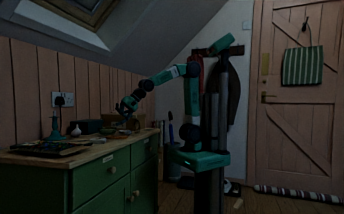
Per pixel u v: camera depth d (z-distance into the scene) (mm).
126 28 1465
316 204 2001
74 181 743
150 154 1392
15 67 991
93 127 1289
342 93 2040
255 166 2313
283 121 2202
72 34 1187
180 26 1970
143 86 1057
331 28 2052
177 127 2555
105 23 1512
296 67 2096
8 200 809
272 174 2268
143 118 1519
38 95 1097
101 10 1445
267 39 2194
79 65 1362
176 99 2534
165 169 2444
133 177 1167
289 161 2229
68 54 1276
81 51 1328
